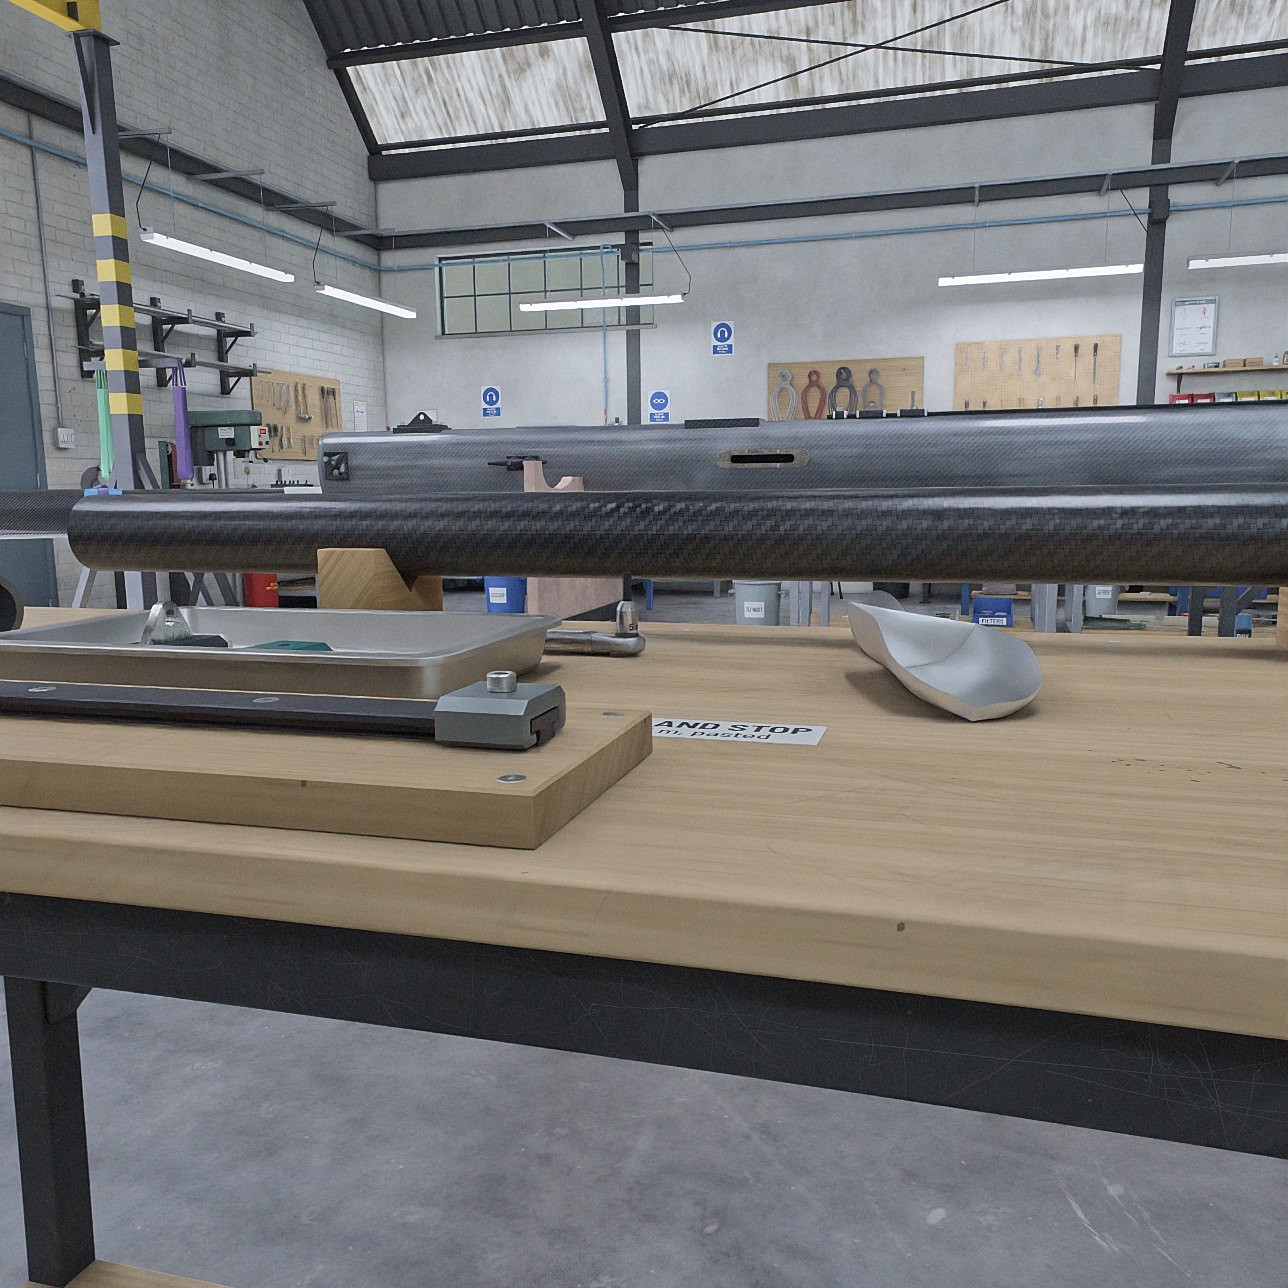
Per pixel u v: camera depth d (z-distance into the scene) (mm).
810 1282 1384
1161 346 9032
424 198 10630
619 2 9204
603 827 337
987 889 283
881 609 600
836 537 685
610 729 393
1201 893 280
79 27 4962
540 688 380
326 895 314
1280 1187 1568
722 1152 1648
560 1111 1759
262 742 379
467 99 10107
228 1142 1693
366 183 10608
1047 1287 1375
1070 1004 260
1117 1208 1521
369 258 10691
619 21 9174
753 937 280
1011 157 9145
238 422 8060
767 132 9551
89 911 365
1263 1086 269
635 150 9890
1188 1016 253
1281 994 246
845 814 348
